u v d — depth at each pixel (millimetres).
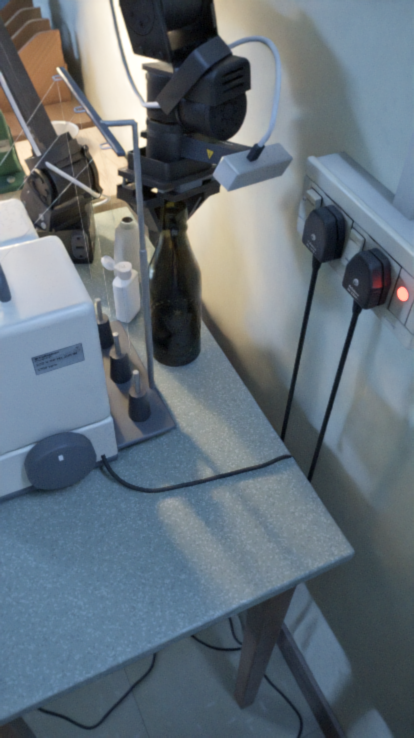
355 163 602
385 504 760
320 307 756
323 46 596
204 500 750
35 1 1620
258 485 766
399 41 505
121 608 662
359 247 566
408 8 486
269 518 737
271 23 664
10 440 660
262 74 712
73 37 1394
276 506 748
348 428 786
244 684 1150
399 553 766
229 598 672
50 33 1304
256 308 932
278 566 698
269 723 1263
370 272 531
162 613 660
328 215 576
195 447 801
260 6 673
